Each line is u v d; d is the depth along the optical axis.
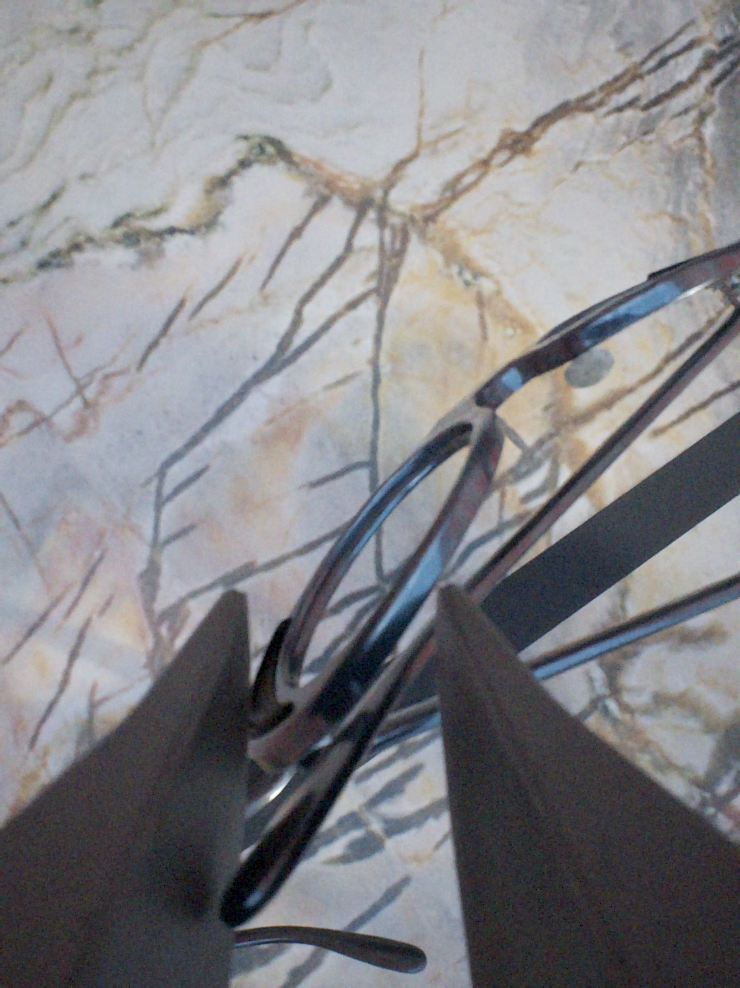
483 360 0.238
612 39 0.240
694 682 0.245
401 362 0.236
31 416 0.227
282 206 0.232
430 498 0.237
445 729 0.086
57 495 0.228
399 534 0.236
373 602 0.236
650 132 0.242
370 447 0.235
